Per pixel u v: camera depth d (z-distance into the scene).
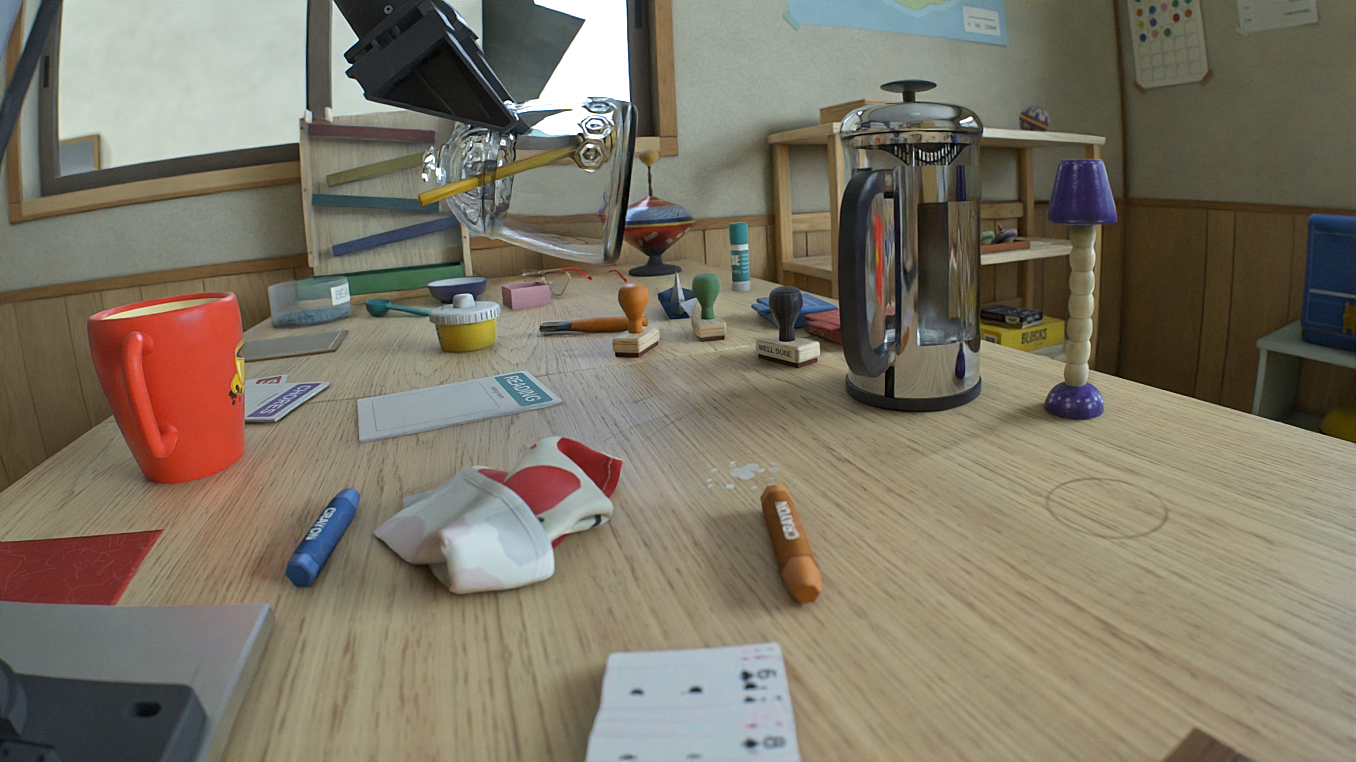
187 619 0.164
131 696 0.111
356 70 0.334
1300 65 1.340
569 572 0.244
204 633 0.159
